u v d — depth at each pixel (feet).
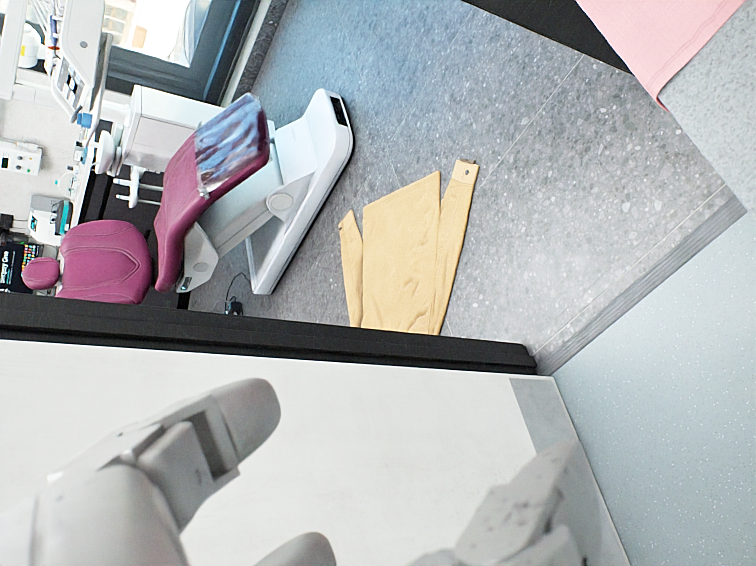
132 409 3.576
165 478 0.488
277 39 13.455
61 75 8.199
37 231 15.317
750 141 1.202
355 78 9.882
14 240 16.115
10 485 3.062
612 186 5.300
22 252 16.455
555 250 5.762
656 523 4.562
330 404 4.244
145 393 3.669
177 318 4.295
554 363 5.590
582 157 5.628
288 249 10.839
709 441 4.307
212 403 0.612
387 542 3.837
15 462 3.132
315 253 10.321
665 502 4.524
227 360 4.066
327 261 9.889
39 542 0.326
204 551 3.306
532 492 0.405
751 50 1.224
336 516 3.780
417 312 7.475
